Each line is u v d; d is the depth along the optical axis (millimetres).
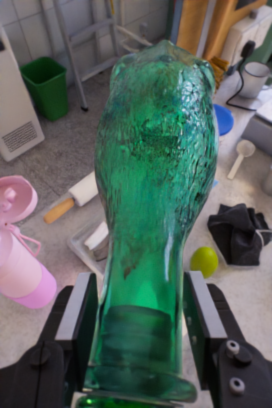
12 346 494
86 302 92
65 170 1710
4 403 65
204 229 636
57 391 62
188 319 98
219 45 730
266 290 565
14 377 66
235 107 879
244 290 563
